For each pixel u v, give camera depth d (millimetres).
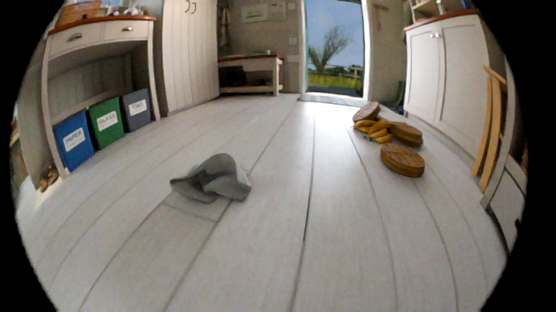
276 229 273
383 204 303
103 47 464
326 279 184
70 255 115
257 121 846
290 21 1520
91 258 146
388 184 361
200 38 1227
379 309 121
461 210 214
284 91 1993
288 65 1819
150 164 479
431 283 115
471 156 371
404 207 283
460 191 275
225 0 1422
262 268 208
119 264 167
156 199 331
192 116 1053
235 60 1603
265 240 253
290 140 615
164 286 161
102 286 111
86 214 239
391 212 278
